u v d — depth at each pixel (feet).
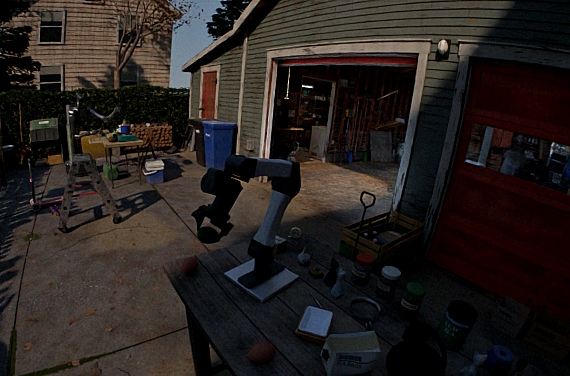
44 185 12.246
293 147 19.466
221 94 18.470
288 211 12.564
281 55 13.001
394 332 2.777
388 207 14.449
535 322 5.236
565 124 5.447
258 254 3.201
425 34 7.679
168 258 8.057
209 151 16.791
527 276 6.744
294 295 3.271
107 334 4.998
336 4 10.024
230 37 15.512
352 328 2.816
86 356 4.352
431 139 8.307
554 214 6.014
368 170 22.274
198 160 18.568
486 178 7.448
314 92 31.608
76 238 8.206
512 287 7.098
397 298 3.347
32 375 3.561
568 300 5.766
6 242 7.081
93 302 5.757
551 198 6.020
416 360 2.120
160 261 7.848
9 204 9.622
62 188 12.161
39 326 4.632
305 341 2.602
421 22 7.665
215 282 3.330
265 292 3.182
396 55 8.772
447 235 8.745
